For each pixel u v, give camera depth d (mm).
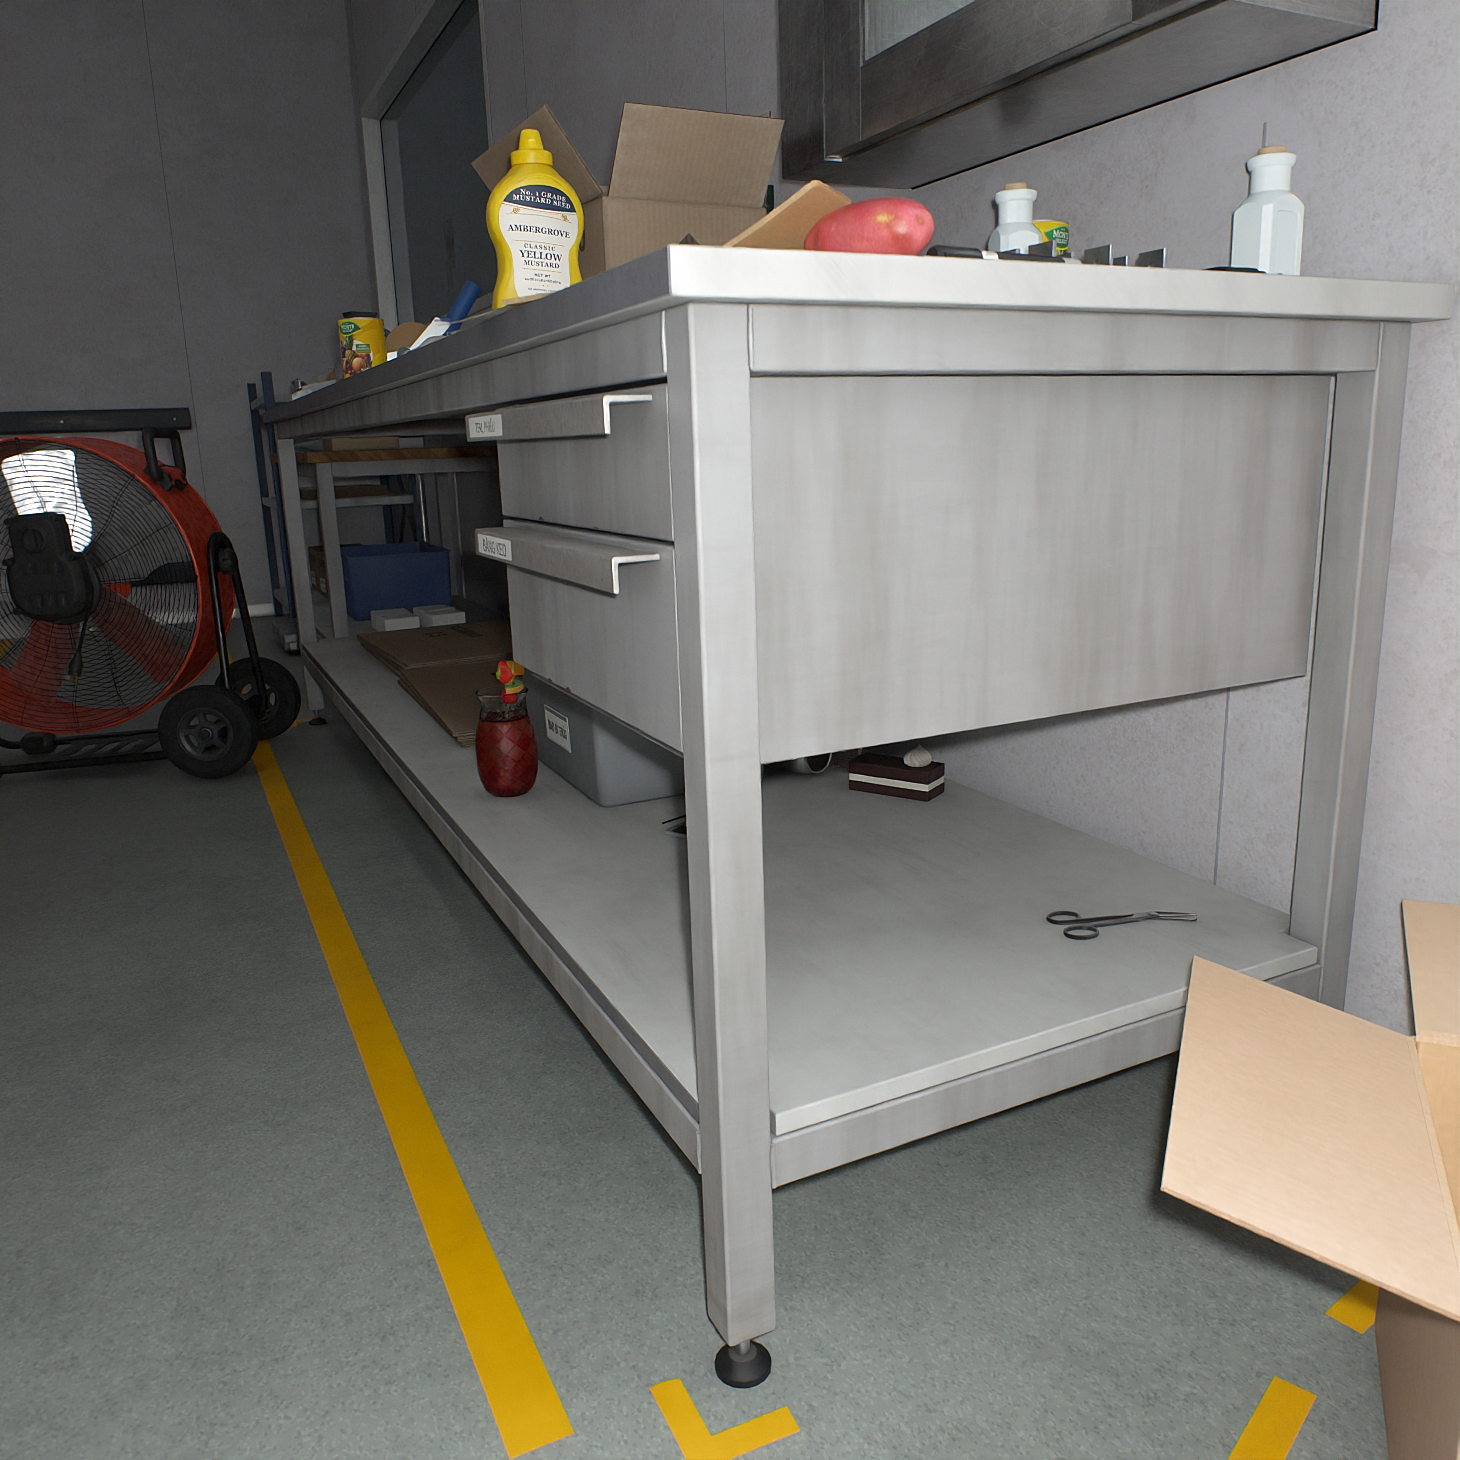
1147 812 1359
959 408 837
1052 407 873
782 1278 992
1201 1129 683
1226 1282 968
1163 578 957
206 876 1992
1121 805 1395
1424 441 1004
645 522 801
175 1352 928
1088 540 914
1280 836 1195
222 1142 1214
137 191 4686
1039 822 1453
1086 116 1253
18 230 4538
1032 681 917
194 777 2614
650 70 2293
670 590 777
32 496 2588
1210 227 1172
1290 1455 801
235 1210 1103
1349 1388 855
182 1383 896
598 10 2484
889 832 1435
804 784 1645
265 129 4842
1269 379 965
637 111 1294
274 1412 866
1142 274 808
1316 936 1088
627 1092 1287
